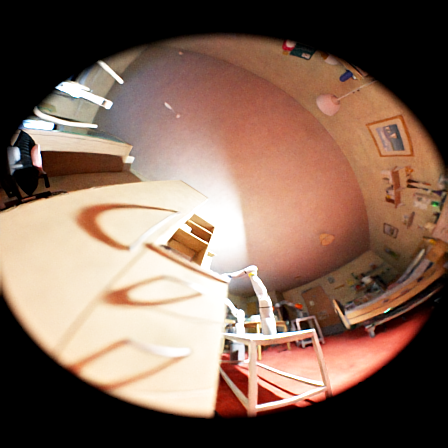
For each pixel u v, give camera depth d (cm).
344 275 240.4
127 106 74.7
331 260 247.1
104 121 84.4
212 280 38.9
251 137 115.2
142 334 12.1
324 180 134.6
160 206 53.6
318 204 160.7
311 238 205.8
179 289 28.0
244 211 185.7
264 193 163.6
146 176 159.2
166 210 54.6
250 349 25.7
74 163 49.0
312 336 28.5
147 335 12.5
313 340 26.0
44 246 8.8
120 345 7.5
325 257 240.0
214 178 157.2
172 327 17.2
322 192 147.0
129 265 24.0
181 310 22.7
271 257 248.9
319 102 37.5
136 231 33.3
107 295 14.3
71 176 54.4
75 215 19.0
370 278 121.9
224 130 112.0
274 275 298.9
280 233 205.4
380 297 52.9
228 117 98.9
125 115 85.9
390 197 66.6
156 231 40.0
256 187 159.5
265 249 234.1
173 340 14.3
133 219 35.8
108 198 32.5
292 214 179.0
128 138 114.9
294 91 51.7
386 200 77.1
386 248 127.4
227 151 131.2
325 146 101.9
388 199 72.4
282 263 261.0
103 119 81.0
